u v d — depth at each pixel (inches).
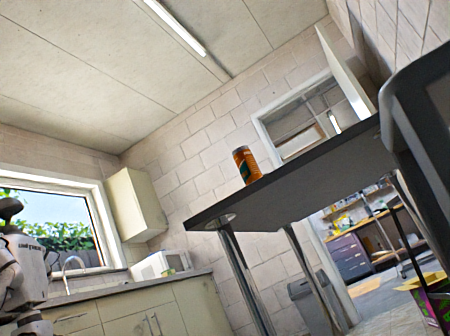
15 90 105.02
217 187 141.85
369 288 190.05
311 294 111.01
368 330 99.76
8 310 55.11
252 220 43.82
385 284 178.33
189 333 107.50
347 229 267.49
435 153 13.05
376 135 31.52
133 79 121.94
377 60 101.78
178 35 112.40
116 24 99.06
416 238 254.20
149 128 153.74
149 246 149.78
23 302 55.12
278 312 124.93
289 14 125.22
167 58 119.64
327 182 41.96
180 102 145.93
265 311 33.04
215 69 135.92
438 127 13.07
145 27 104.17
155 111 144.25
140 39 107.44
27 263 57.89
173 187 149.61
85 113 127.40
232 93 145.48
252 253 131.86
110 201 141.92
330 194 50.36
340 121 246.42
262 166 135.57
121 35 103.16
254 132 139.01
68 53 101.05
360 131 29.71
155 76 125.25
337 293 118.49
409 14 61.02
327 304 55.10
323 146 30.72
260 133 137.94
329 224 297.77
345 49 130.01
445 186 12.74
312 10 128.42
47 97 112.83
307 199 46.46
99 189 140.10
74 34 96.32
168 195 149.99
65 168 130.49
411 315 94.55
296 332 121.78
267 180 32.22
